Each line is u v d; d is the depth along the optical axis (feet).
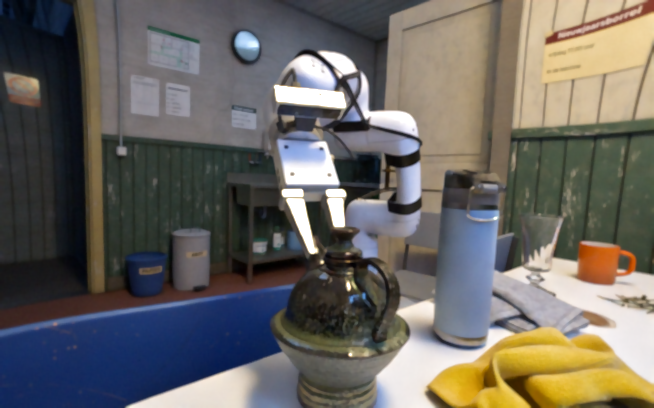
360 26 13.718
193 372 1.714
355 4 11.931
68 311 7.991
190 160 10.448
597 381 1.194
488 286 1.676
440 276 1.746
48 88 11.887
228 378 1.379
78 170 12.308
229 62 10.934
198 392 1.282
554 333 1.384
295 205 1.392
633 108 4.314
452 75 6.879
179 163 10.249
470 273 1.647
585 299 2.528
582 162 4.663
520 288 2.079
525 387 1.318
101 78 8.794
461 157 6.820
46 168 12.003
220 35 10.661
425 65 7.305
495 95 5.456
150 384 1.614
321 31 13.145
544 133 4.938
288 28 12.199
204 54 10.405
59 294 8.981
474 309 1.663
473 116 6.603
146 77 9.448
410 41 7.548
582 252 3.002
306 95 1.460
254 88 11.578
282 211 12.782
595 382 1.191
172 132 10.037
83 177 12.423
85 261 12.134
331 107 1.482
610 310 2.334
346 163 14.675
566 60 4.754
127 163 9.364
